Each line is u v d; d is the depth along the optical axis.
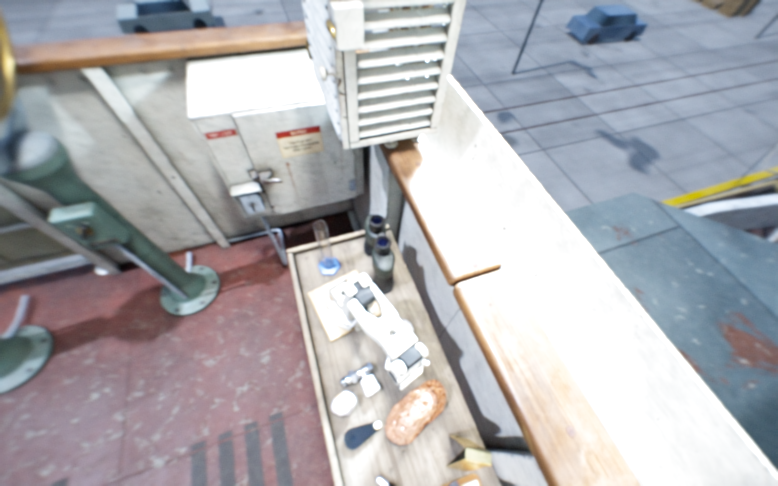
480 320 0.538
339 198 1.369
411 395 0.610
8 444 1.282
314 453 1.327
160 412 1.376
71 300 1.629
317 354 0.737
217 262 1.803
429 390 0.610
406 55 0.566
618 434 0.522
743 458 0.393
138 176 1.366
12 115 0.867
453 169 0.844
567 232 0.572
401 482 0.612
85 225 0.994
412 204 0.687
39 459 1.261
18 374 1.399
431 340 0.771
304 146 1.082
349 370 0.721
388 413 0.677
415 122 0.700
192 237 1.784
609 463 0.433
